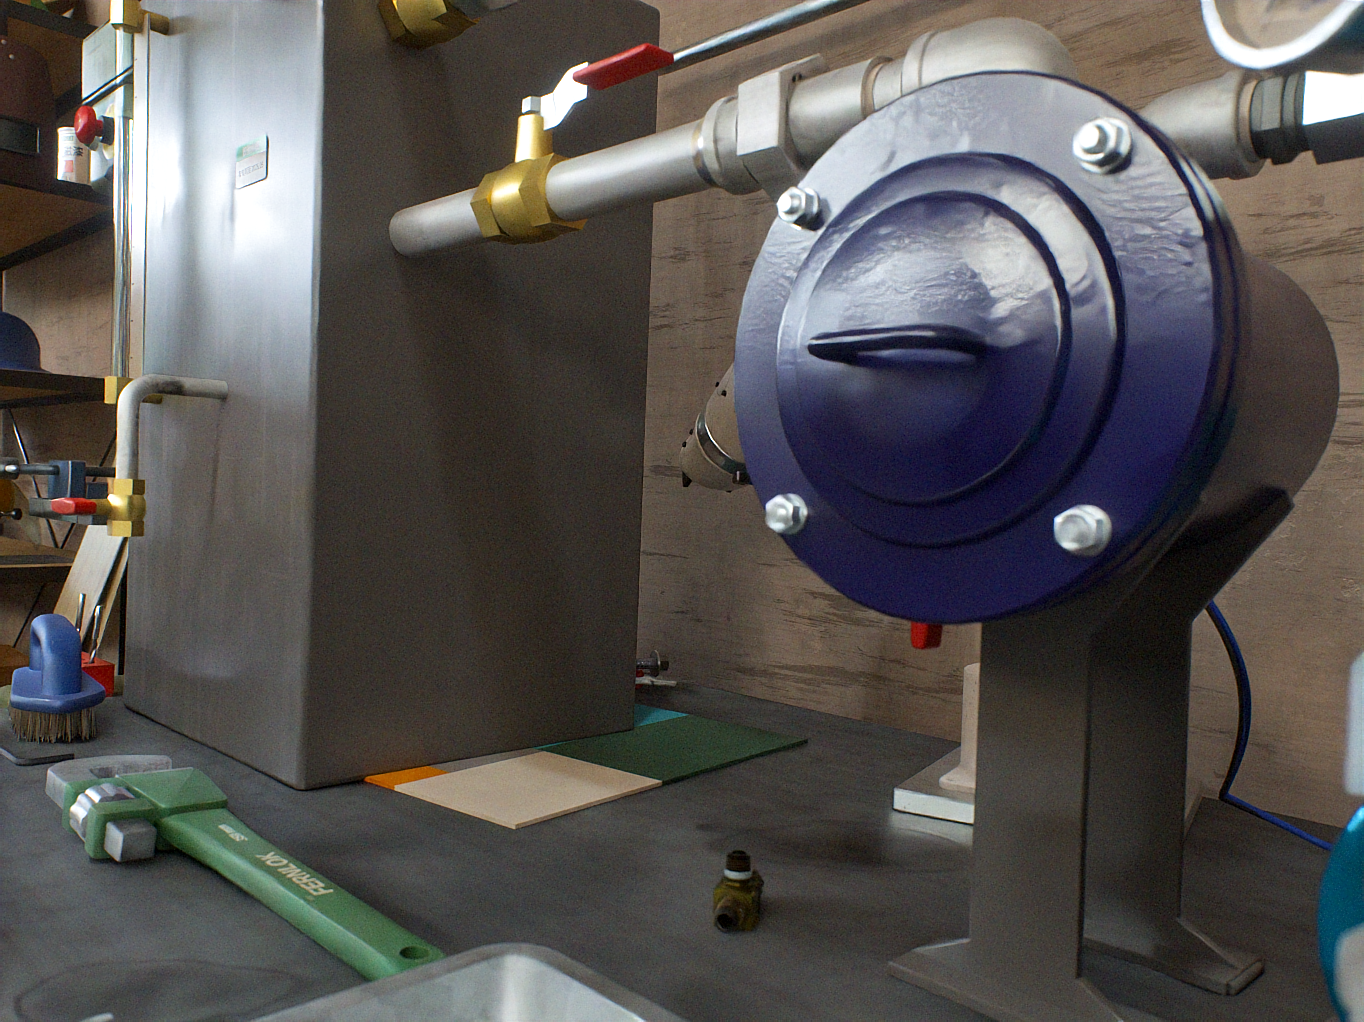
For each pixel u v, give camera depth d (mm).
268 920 517
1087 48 893
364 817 675
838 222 417
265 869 531
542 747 855
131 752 813
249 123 786
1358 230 755
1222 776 812
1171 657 513
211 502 829
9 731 867
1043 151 363
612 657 907
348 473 735
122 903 532
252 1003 436
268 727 753
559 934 511
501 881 575
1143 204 340
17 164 2150
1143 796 521
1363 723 175
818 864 620
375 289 743
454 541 795
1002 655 464
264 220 767
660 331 1249
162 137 906
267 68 765
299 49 730
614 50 881
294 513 730
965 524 376
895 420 389
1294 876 639
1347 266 759
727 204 1176
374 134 738
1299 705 776
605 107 877
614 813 701
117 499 759
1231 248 336
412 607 773
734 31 1105
